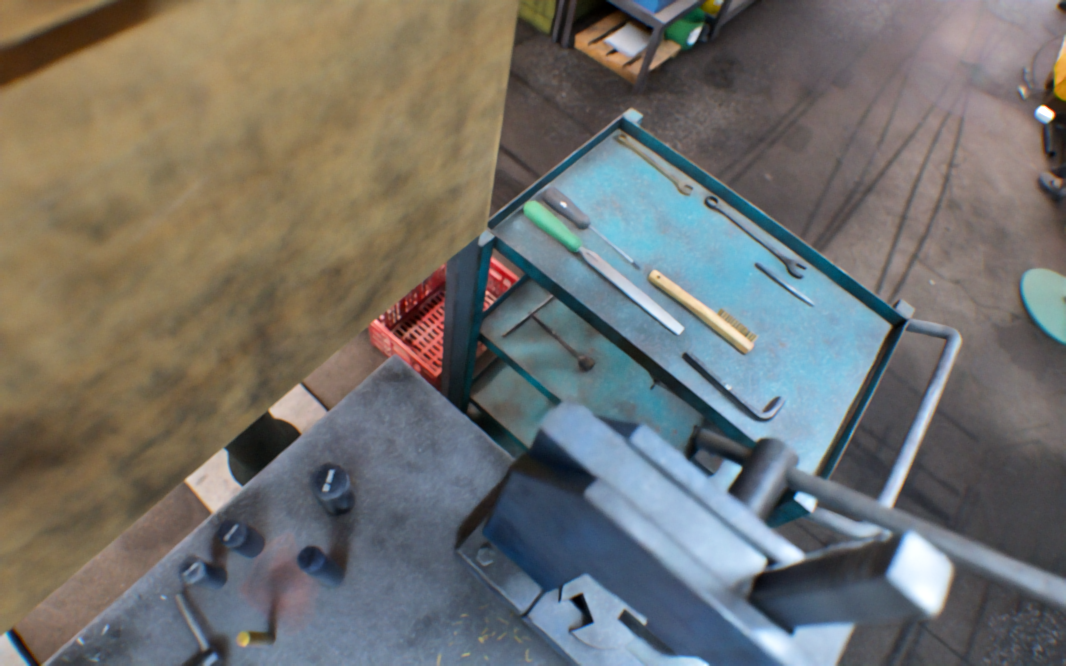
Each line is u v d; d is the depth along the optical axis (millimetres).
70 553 477
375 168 489
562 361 1171
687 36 2573
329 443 698
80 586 1281
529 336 1188
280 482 667
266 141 374
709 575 332
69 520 449
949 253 2245
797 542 1578
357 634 600
